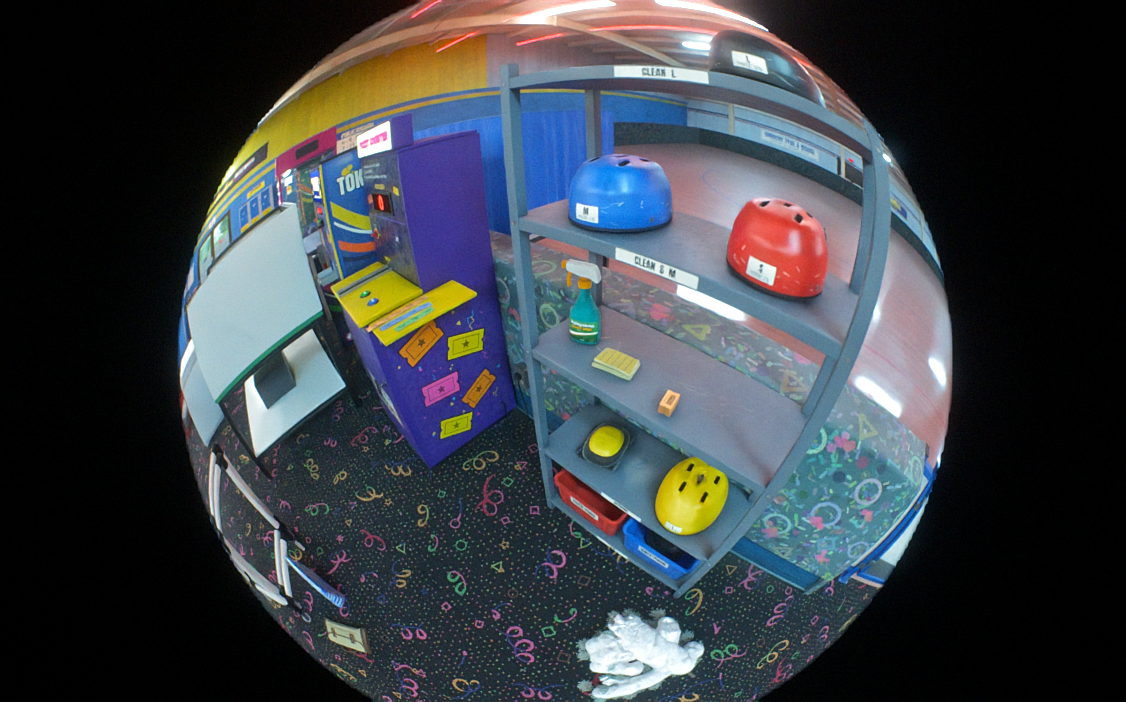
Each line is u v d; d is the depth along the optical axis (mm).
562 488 1364
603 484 1145
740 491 1070
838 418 730
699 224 720
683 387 858
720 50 283
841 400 775
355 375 2313
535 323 957
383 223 1262
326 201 1187
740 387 846
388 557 1329
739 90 303
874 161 197
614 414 1374
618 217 631
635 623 1040
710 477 968
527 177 1711
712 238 657
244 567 515
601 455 1183
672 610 1142
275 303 1318
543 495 1629
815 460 808
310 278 1455
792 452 536
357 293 1286
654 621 1093
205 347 912
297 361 2095
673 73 351
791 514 950
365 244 1462
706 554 914
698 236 661
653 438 1278
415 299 1238
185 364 1145
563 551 1406
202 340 875
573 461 1220
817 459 801
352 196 1283
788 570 1084
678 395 801
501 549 1413
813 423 480
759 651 844
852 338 371
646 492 1110
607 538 1349
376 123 6474
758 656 820
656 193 628
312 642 717
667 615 1127
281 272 1285
